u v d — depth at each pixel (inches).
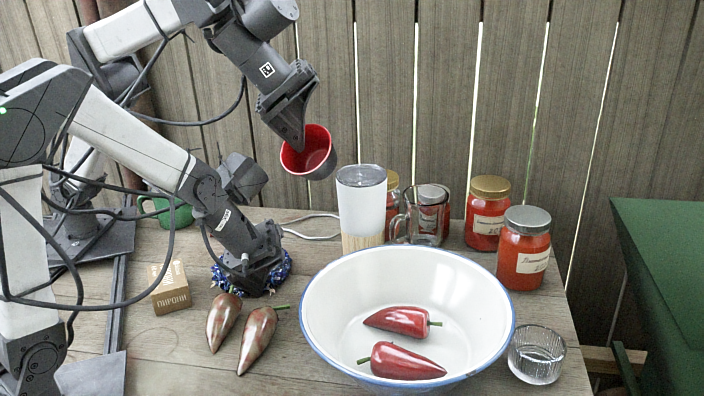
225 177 30.07
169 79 45.76
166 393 28.25
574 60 38.89
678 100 38.86
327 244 40.93
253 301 35.00
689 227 37.09
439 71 41.13
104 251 39.19
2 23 46.16
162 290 33.40
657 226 37.47
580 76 39.35
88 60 30.56
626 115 40.07
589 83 39.47
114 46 30.35
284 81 28.57
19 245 21.64
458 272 32.66
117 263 38.12
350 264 33.25
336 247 40.51
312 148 32.34
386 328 31.32
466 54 40.13
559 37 38.33
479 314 30.75
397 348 28.41
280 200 49.62
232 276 32.09
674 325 26.33
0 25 46.29
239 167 30.45
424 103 42.57
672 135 40.14
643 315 35.61
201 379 29.06
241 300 33.68
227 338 31.91
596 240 45.53
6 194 19.88
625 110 39.91
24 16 45.45
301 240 41.58
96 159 36.14
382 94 42.87
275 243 31.95
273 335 31.47
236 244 31.24
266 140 46.86
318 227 43.29
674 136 40.14
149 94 46.04
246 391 28.20
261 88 28.99
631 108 39.76
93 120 22.56
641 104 39.48
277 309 32.93
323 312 30.88
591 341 50.73
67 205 37.55
